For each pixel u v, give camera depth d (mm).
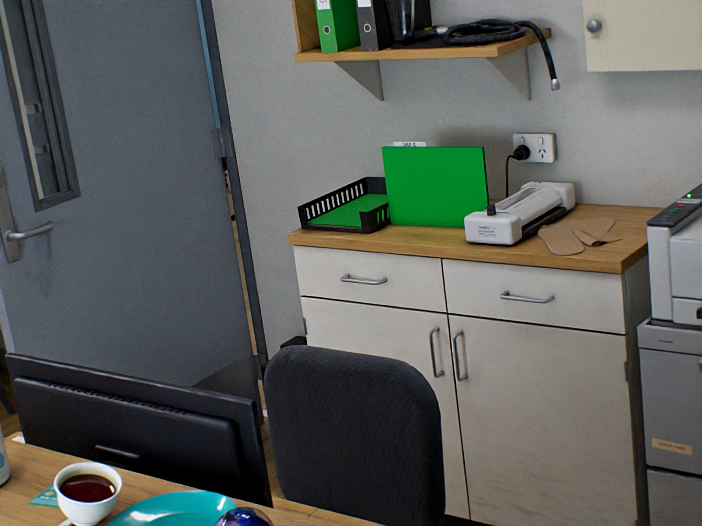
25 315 3514
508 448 3231
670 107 3123
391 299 3313
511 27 3204
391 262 3272
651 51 3013
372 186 3716
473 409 3261
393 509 2234
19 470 1743
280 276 4153
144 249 3866
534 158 3373
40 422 1951
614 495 3073
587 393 3026
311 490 2351
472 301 3150
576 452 3102
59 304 3610
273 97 3919
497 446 3252
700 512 2926
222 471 1714
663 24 2973
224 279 4174
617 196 3293
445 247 3137
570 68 3257
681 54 2970
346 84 3726
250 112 4000
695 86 3065
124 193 3781
